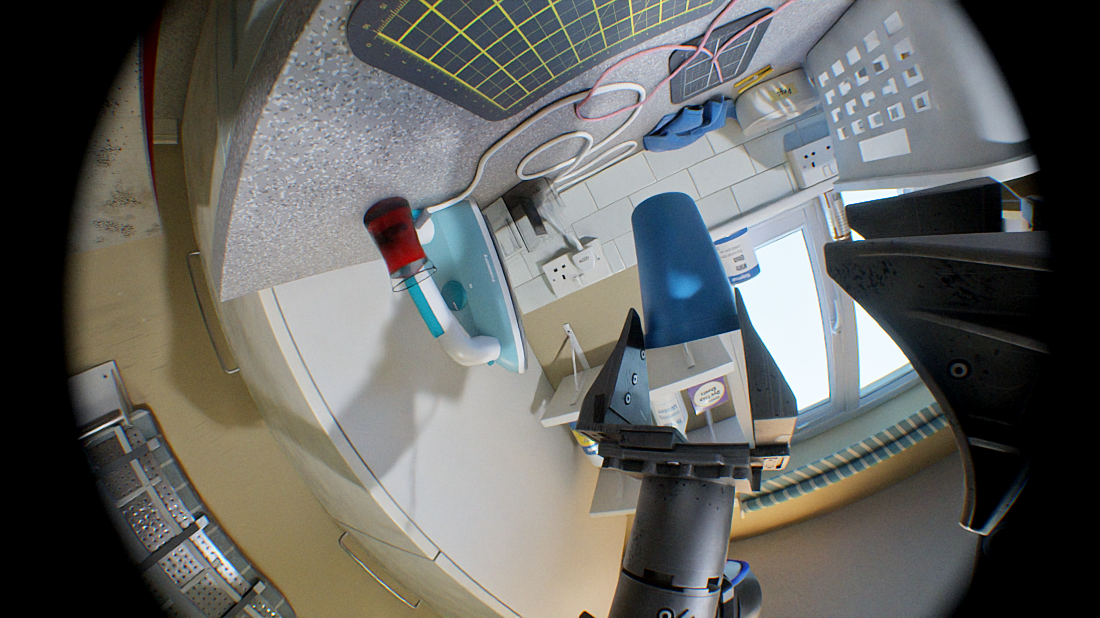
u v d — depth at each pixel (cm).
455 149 24.0
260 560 31.1
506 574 38.0
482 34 11.7
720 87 33.2
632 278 66.6
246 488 36.9
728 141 50.2
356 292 37.6
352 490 30.4
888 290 5.6
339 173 16.7
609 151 47.0
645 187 59.2
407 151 19.9
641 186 59.2
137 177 6.9
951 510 30.1
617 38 16.3
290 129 10.1
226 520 29.2
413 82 12.8
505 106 20.6
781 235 64.6
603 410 15.1
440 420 43.4
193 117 25.5
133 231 8.8
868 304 6.3
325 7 5.7
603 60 18.9
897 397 57.8
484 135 24.3
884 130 18.3
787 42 21.6
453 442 43.7
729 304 15.4
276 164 11.4
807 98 31.9
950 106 8.6
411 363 42.8
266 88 7.4
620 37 16.3
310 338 28.6
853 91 20.4
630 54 19.5
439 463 39.3
